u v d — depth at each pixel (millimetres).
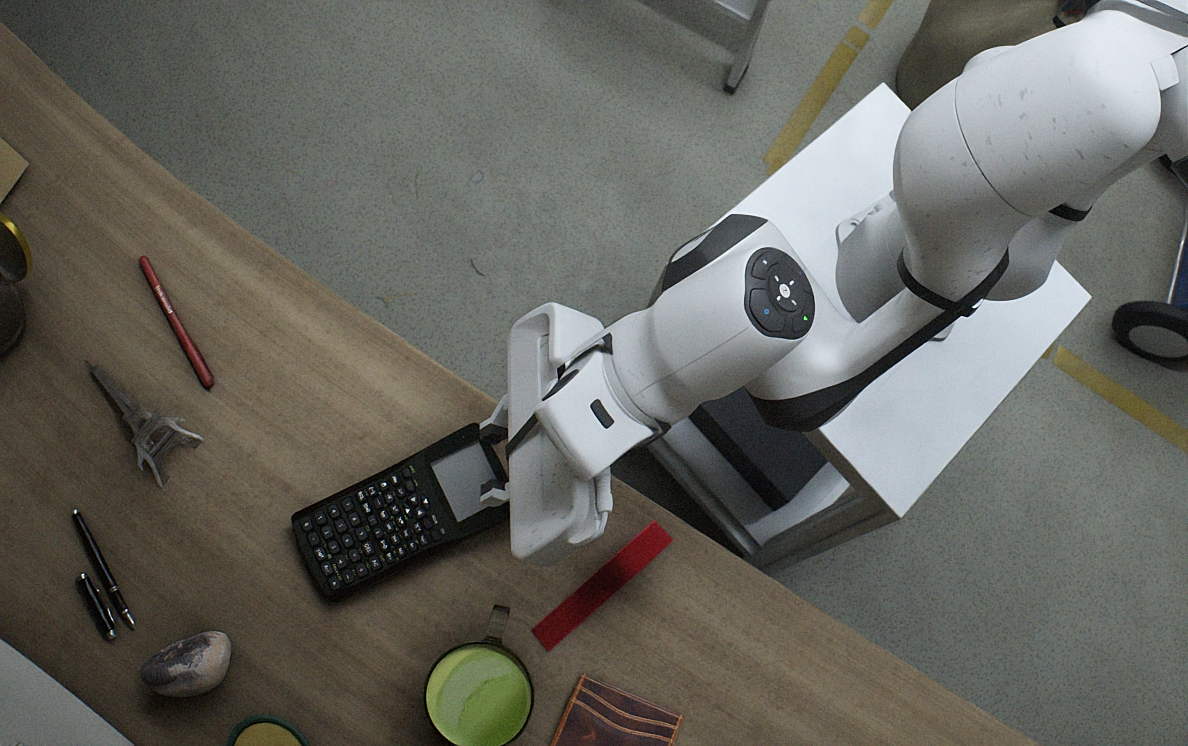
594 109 2194
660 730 980
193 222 1033
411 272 1961
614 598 1019
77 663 837
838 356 870
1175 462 2272
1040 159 711
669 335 787
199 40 2003
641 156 2184
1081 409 2255
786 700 1028
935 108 754
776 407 880
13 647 827
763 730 1011
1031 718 1974
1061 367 2279
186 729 848
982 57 1095
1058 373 2272
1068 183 725
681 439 1839
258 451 973
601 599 1000
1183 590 2163
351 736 900
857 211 1391
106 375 949
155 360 972
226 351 998
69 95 1035
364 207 1981
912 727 1052
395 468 986
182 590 899
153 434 945
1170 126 753
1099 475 2208
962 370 1348
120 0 1978
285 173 1960
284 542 949
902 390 1313
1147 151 907
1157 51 731
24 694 803
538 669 975
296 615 927
